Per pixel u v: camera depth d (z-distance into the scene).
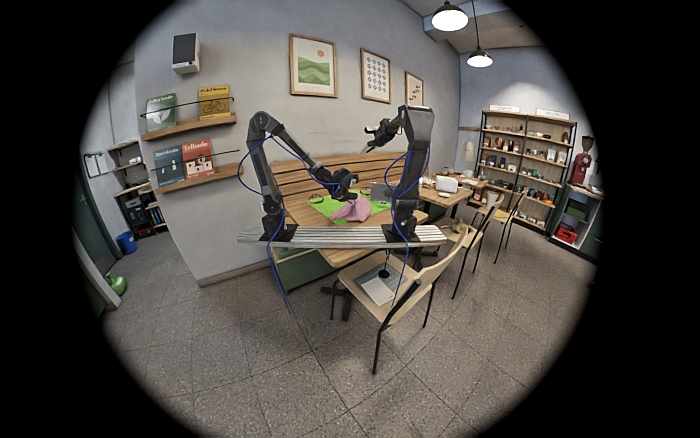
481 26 0.944
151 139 0.635
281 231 0.592
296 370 0.669
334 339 0.858
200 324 0.831
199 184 0.955
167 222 0.880
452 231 1.134
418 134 0.373
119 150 1.351
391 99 1.586
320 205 0.945
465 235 0.474
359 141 1.569
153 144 0.676
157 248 1.591
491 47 1.437
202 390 0.445
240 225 1.229
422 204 1.782
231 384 0.529
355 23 1.033
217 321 0.888
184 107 0.718
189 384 0.445
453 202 0.942
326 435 0.360
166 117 0.648
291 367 0.682
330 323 0.965
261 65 0.875
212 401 0.410
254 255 1.382
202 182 0.963
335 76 1.168
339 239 0.579
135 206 1.600
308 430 0.379
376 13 1.061
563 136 1.048
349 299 1.116
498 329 0.692
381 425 0.391
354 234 0.602
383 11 1.078
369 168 1.688
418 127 0.369
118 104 1.079
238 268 1.327
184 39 0.450
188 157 0.834
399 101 1.656
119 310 0.646
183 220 0.952
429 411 0.406
